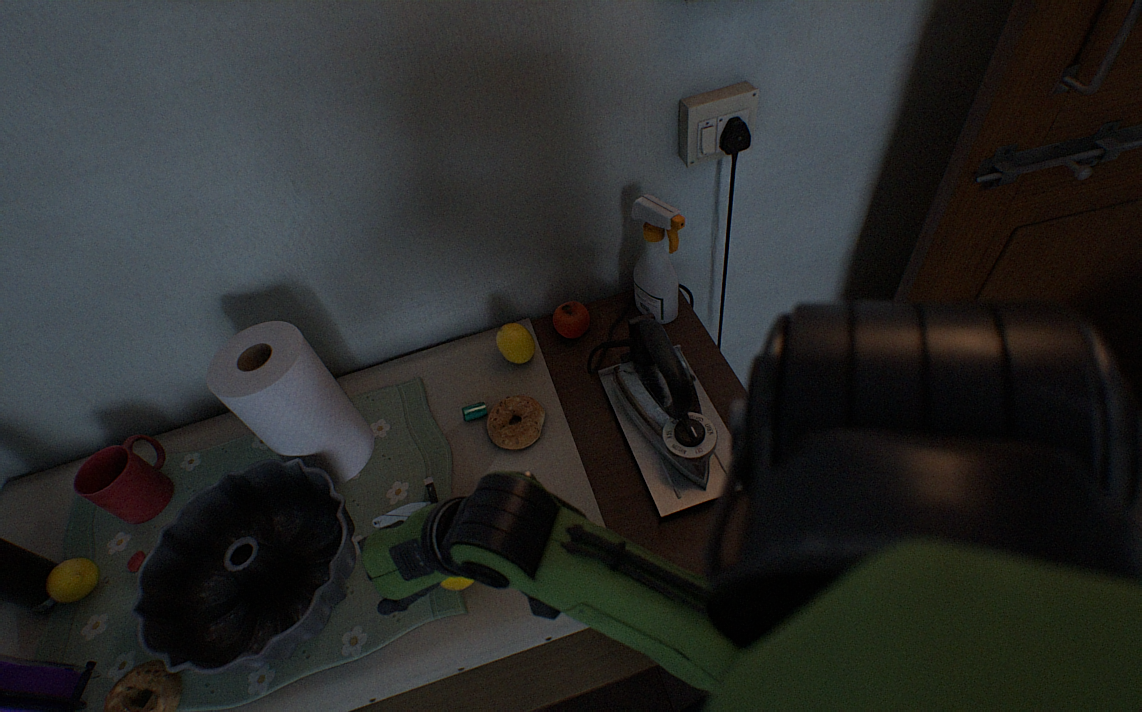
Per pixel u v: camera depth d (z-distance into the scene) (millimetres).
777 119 878
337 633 702
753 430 210
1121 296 1126
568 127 792
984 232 912
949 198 848
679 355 833
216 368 707
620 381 832
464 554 404
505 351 897
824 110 890
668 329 961
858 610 117
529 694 1102
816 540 156
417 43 663
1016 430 163
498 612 693
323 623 672
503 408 859
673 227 805
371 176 763
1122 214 944
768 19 760
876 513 150
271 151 703
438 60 683
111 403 906
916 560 116
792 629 127
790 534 164
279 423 716
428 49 671
